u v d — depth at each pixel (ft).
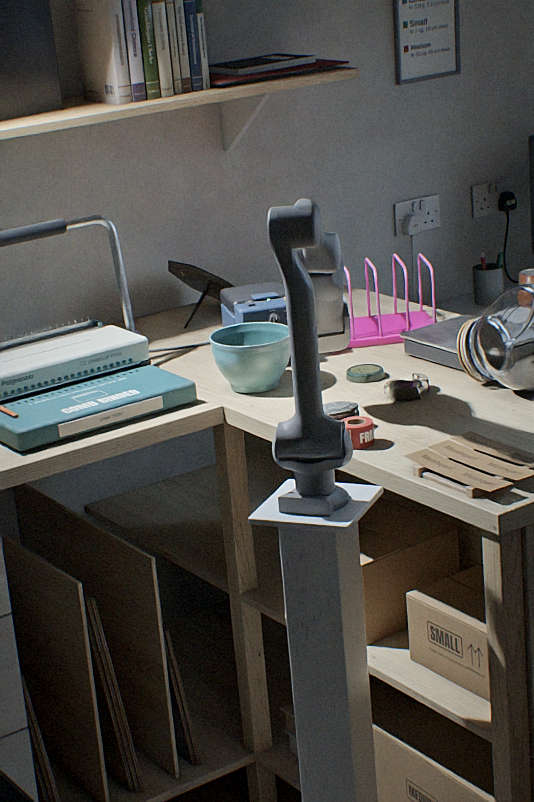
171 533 11.594
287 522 8.385
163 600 12.974
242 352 10.046
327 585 8.546
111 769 10.726
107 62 10.926
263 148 12.621
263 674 10.795
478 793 9.032
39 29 10.684
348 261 13.330
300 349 8.266
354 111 13.048
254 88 11.289
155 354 11.273
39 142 11.525
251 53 12.380
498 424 9.318
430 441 9.145
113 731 10.416
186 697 11.724
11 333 11.711
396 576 9.725
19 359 10.251
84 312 12.017
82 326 10.801
